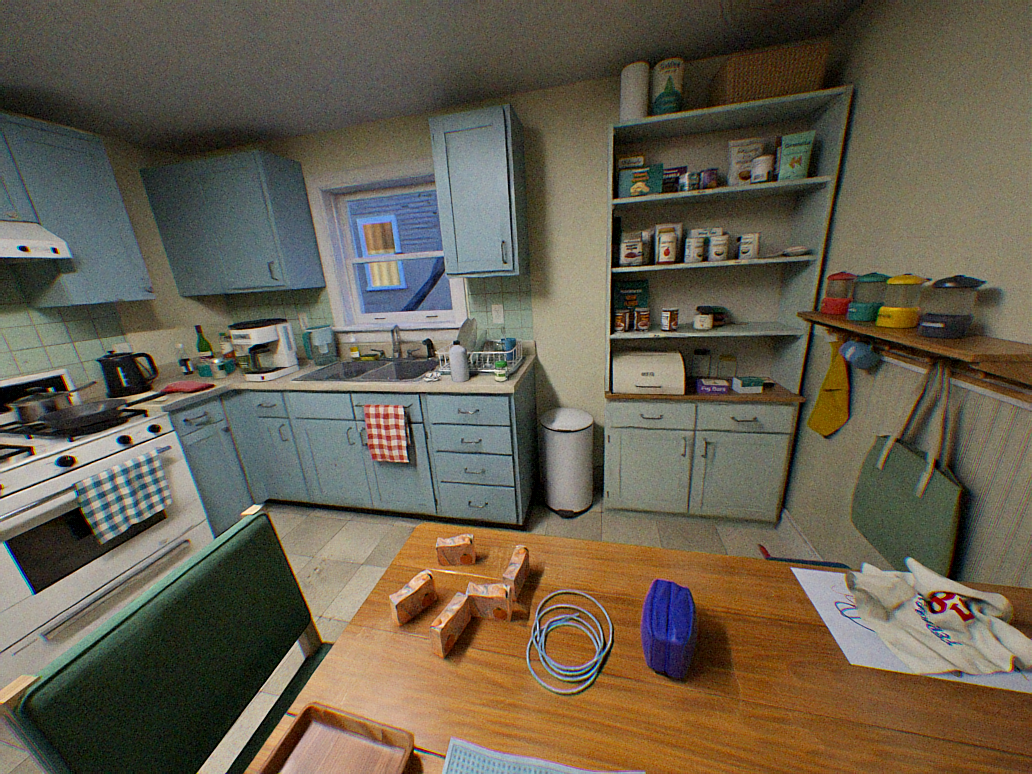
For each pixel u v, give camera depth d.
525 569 0.815
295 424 2.120
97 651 0.564
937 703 0.552
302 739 0.554
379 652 0.684
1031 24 0.815
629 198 1.625
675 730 0.541
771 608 0.717
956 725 0.526
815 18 1.413
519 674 0.630
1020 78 0.835
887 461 1.123
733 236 1.809
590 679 0.611
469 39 1.398
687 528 1.995
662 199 1.617
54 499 1.370
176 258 2.294
